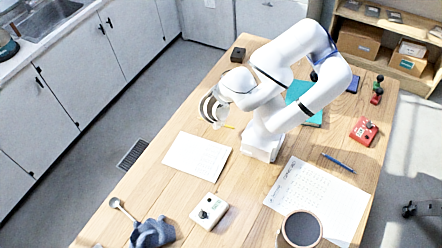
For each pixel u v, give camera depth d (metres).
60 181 2.068
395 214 1.718
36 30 1.959
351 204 0.880
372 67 2.350
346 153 0.996
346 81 0.682
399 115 2.188
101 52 2.099
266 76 0.721
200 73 2.649
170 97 2.496
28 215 1.910
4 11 1.827
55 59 1.766
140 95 2.542
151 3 2.365
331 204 0.888
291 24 2.193
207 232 0.871
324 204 0.890
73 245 0.867
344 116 1.095
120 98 2.541
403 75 2.238
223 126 1.112
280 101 0.798
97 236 0.883
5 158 1.674
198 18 2.625
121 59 2.317
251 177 0.973
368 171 0.945
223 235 0.861
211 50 2.840
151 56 2.647
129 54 2.378
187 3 2.550
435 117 2.145
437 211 1.376
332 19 2.227
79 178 2.073
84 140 2.287
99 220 0.916
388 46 2.449
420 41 2.118
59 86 1.874
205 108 0.975
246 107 0.766
